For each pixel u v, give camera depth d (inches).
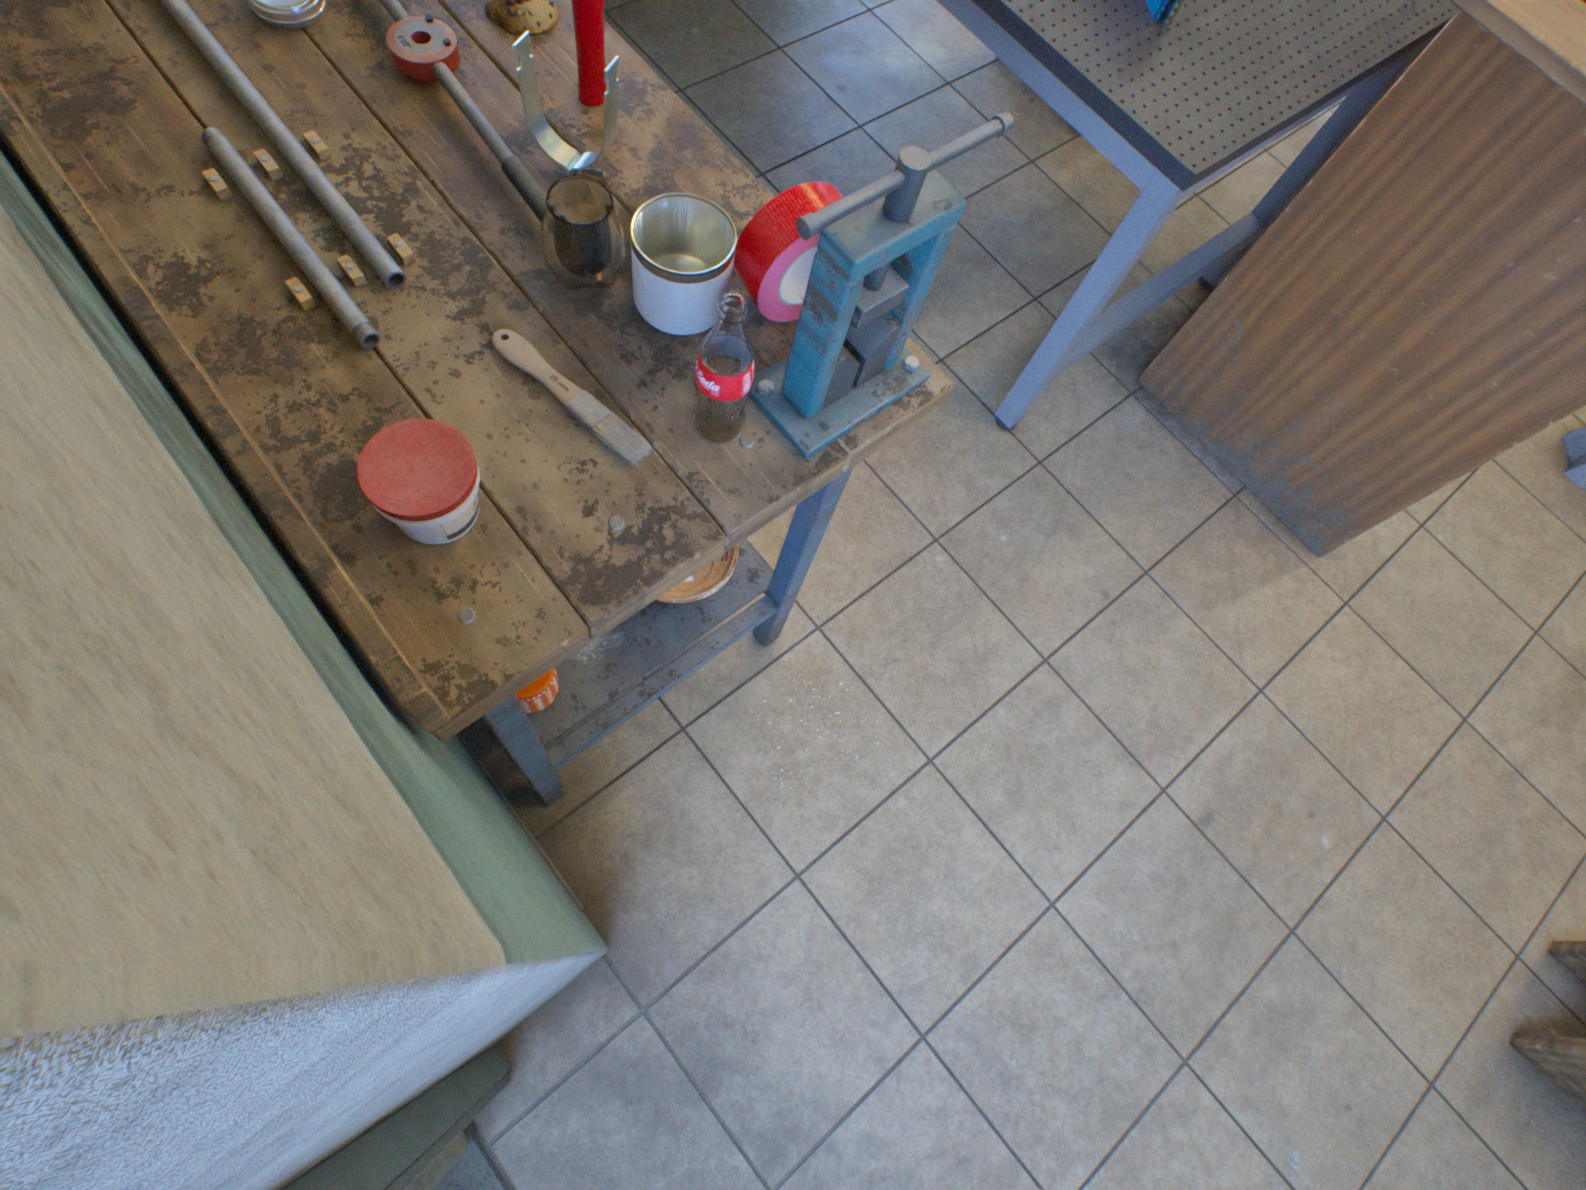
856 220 25.77
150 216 32.47
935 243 27.96
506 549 29.57
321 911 7.12
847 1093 54.67
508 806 55.16
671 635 55.35
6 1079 3.31
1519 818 69.28
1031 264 84.36
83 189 32.48
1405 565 77.23
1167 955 60.97
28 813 4.08
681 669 54.79
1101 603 71.05
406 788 16.94
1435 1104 59.83
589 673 53.61
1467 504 81.04
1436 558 78.06
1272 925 62.93
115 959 3.95
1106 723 67.03
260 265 32.38
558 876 54.03
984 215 85.94
